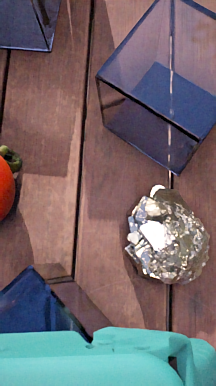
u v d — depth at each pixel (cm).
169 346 7.1
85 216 25.6
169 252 20.2
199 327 23.4
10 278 24.9
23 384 6.0
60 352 6.4
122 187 25.9
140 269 21.9
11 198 22.4
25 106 27.9
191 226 21.0
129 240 22.2
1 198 21.1
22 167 26.8
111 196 25.8
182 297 23.9
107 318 23.9
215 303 23.6
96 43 28.8
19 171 26.7
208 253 24.4
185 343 8.3
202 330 23.3
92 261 24.8
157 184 25.7
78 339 7.4
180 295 23.9
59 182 26.3
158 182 25.8
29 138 27.3
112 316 23.9
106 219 25.4
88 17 29.4
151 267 20.7
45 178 26.4
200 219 24.9
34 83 28.3
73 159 26.6
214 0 28.9
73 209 25.8
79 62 28.5
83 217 25.6
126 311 23.9
